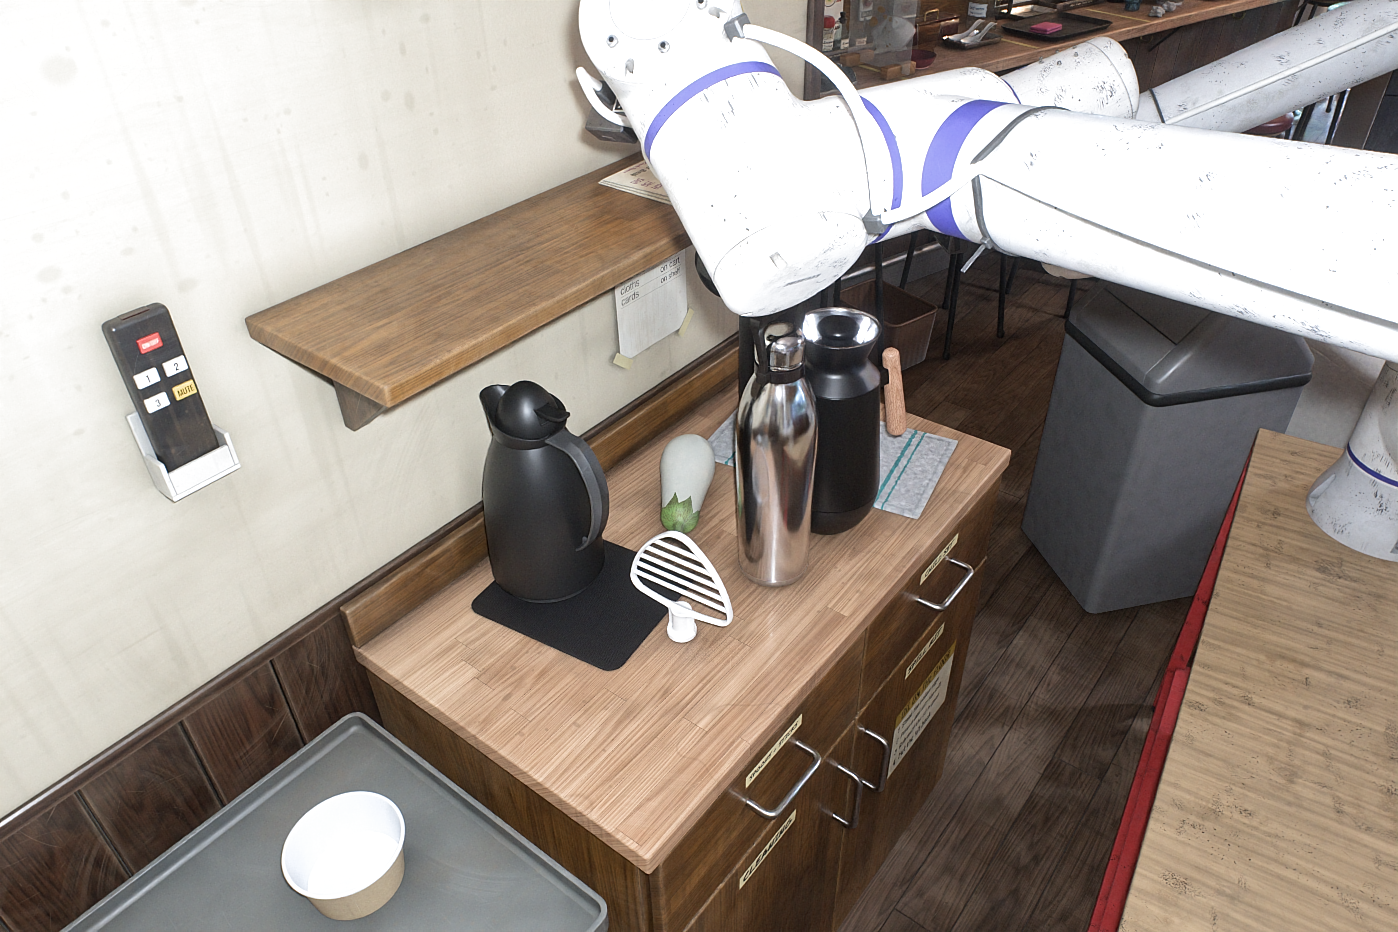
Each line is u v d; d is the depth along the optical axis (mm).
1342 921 993
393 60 933
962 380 3215
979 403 3102
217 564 976
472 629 1167
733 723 1046
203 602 979
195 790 1054
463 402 1166
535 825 1083
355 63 903
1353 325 428
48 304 770
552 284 940
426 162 1003
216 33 797
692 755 1014
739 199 579
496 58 1027
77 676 900
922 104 632
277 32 836
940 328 3502
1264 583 1389
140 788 997
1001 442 2927
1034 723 2091
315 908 955
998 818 1909
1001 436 2953
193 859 1000
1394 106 3309
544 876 977
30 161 726
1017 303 3645
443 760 1170
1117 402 2086
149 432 849
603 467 1402
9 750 874
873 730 1393
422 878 978
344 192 941
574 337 1284
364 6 890
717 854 1072
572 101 1133
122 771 974
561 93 1115
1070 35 3171
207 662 1008
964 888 1794
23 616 841
